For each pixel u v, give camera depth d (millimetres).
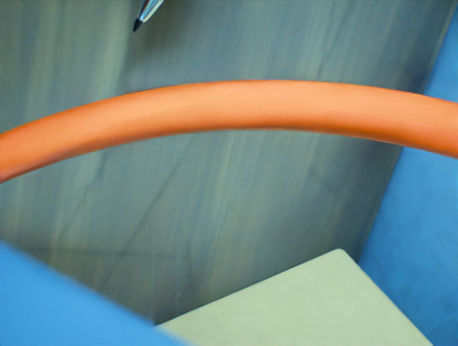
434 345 357
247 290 330
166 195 277
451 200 333
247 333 318
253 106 187
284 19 261
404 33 296
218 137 275
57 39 220
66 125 197
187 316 318
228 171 287
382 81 305
